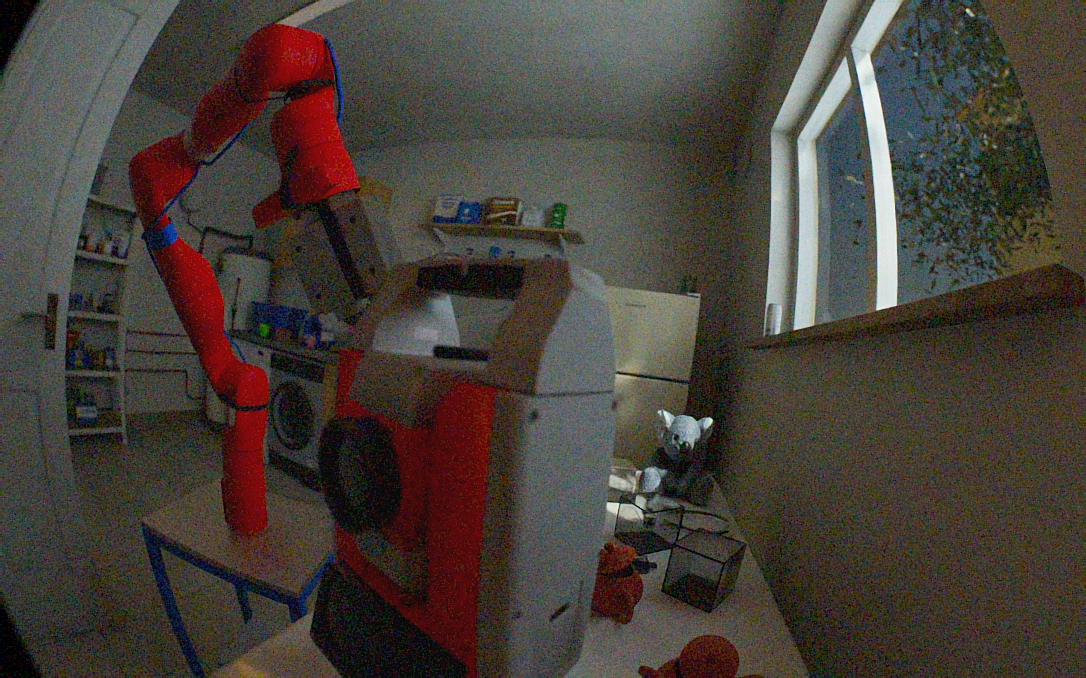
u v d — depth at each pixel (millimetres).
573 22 1374
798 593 642
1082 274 147
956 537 278
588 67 1695
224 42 1104
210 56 1164
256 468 543
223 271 2274
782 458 956
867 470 527
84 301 1003
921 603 292
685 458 851
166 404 1975
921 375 424
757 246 1580
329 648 163
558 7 1284
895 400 484
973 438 295
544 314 170
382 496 146
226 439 502
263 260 2519
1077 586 85
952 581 256
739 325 1810
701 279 2285
